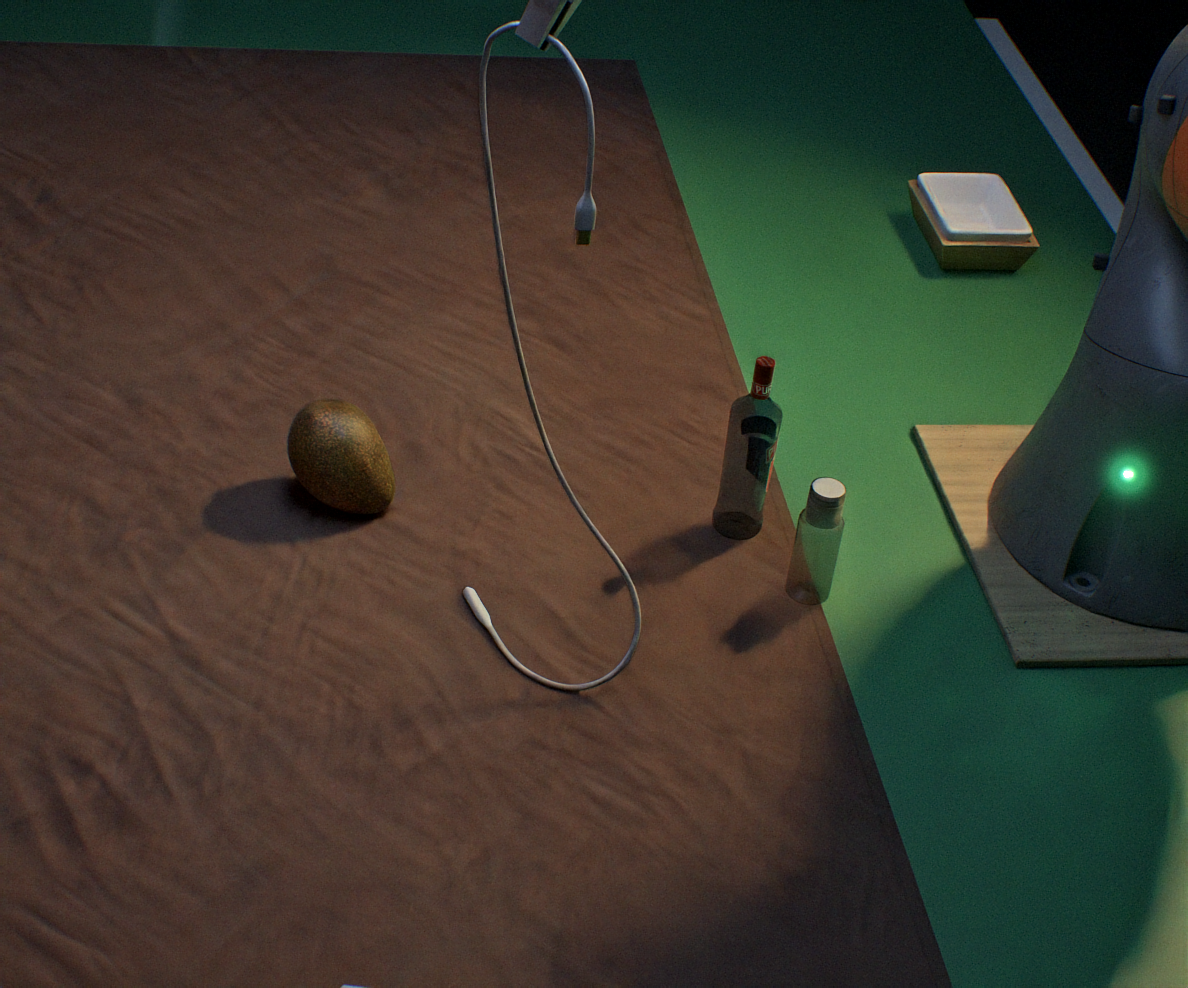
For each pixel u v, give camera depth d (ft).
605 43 7.569
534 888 4.265
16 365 5.572
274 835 4.312
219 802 4.371
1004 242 6.417
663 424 5.649
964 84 7.590
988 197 6.669
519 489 5.350
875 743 4.721
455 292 6.087
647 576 5.116
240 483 5.255
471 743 4.587
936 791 4.615
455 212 6.464
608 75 7.350
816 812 4.521
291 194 6.453
